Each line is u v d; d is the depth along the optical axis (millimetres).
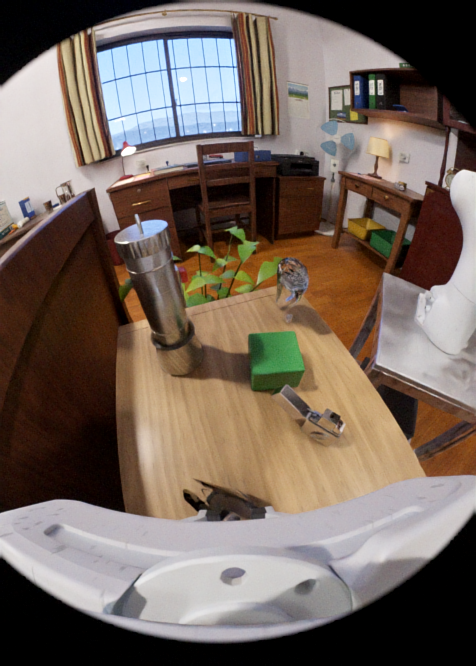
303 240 1969
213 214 1500
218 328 337
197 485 185
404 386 339
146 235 164
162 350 258
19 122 877
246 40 840
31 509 50
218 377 276
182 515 162
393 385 358
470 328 280
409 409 540
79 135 1160
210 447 214
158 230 169
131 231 177
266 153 1380
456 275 284
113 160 1523
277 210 1748
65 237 314
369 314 653
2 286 151
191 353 269
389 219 1498
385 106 796
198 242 2086
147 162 1638
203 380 275
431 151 785
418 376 316
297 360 235
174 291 212
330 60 997
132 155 1550
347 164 1692
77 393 305
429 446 388
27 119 901
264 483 180
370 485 154
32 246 212
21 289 184
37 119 953
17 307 173
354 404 225
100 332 492
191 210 2089
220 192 1982
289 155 1538
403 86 615
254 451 206
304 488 170
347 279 1480
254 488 178
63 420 239
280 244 1925
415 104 645
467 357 309
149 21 603
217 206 1492
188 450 213
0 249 1172
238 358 294
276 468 190
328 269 1587
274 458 198
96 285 514
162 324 227
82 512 68
